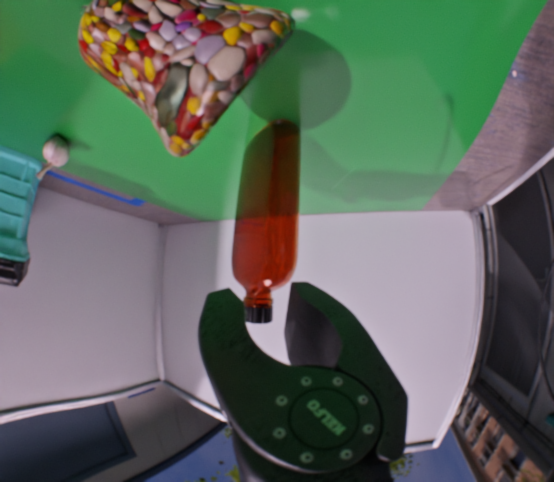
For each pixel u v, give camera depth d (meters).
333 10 0.070
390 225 0.469
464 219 0.390
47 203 0.313
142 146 0.227
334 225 0.526
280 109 0.178
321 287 0.509
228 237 0.651
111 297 0.539
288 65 0.124
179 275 0.713
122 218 0.602
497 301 1.279
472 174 0.231
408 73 0.109
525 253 0.875
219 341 0.077
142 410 0.649
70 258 0.402
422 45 0.076
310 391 0.059
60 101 0.089
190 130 0.070
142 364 0.604
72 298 0.391
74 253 0.418
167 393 0.853
